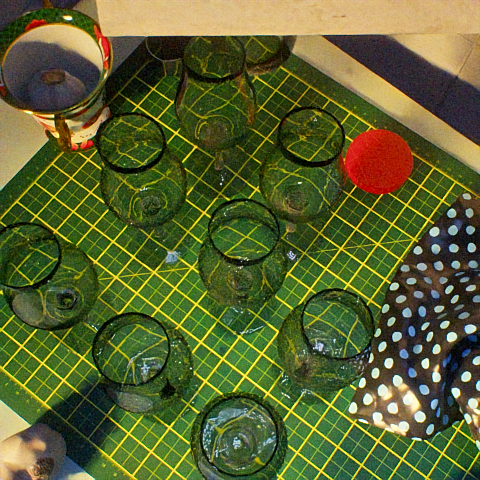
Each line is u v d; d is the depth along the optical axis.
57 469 0.577
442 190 0.683
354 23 0.341
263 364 0.626
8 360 0.624
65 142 0.587
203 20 0.338
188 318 0.639
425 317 0.619
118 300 0.643
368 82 0.725
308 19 0.338
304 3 0.334
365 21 0.340
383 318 0.625
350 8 0.336
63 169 0.685
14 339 0.631
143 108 0.708
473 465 0.600
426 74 0.796
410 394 0.581
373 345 0.620
